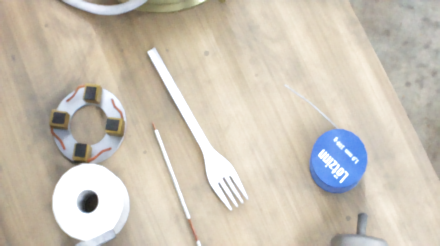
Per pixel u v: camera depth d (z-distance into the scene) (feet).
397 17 5.020
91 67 1.860
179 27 1.880
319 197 1.797
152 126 1.830
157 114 1.836
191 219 1.786
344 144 1.734
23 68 1.860
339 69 1.859
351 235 1.644
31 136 1.825
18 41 1.874
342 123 1.832
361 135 1.827
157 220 1.785
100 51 1.868
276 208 1.791
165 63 1.862
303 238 1.777
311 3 1.893
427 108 4.896
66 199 1.714
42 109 1.838
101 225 1.702
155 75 1.856
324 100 1.844
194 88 1.849
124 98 1.844
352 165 1.724
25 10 1.890
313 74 1.857
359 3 5.039
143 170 1.809
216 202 1.794
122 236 1.777
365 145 1.822
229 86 1.850
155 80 1.853
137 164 1.812
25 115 1.835
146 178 1.805
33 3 1.894
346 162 1.725
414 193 1.799
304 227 1.783
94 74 1.856
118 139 1.818
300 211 1.790
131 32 1.878
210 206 1.792
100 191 1.718
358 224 1.700
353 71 1.858
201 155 1.816
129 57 1.865
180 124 1.831
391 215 1.788
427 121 4.879
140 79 1.854
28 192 1.798
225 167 1.797
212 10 1.889
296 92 1.784
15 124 1.831
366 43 1.873
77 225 1.702
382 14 5.023
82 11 1.889
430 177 1.806
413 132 1.828
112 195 1.716
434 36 4.994
